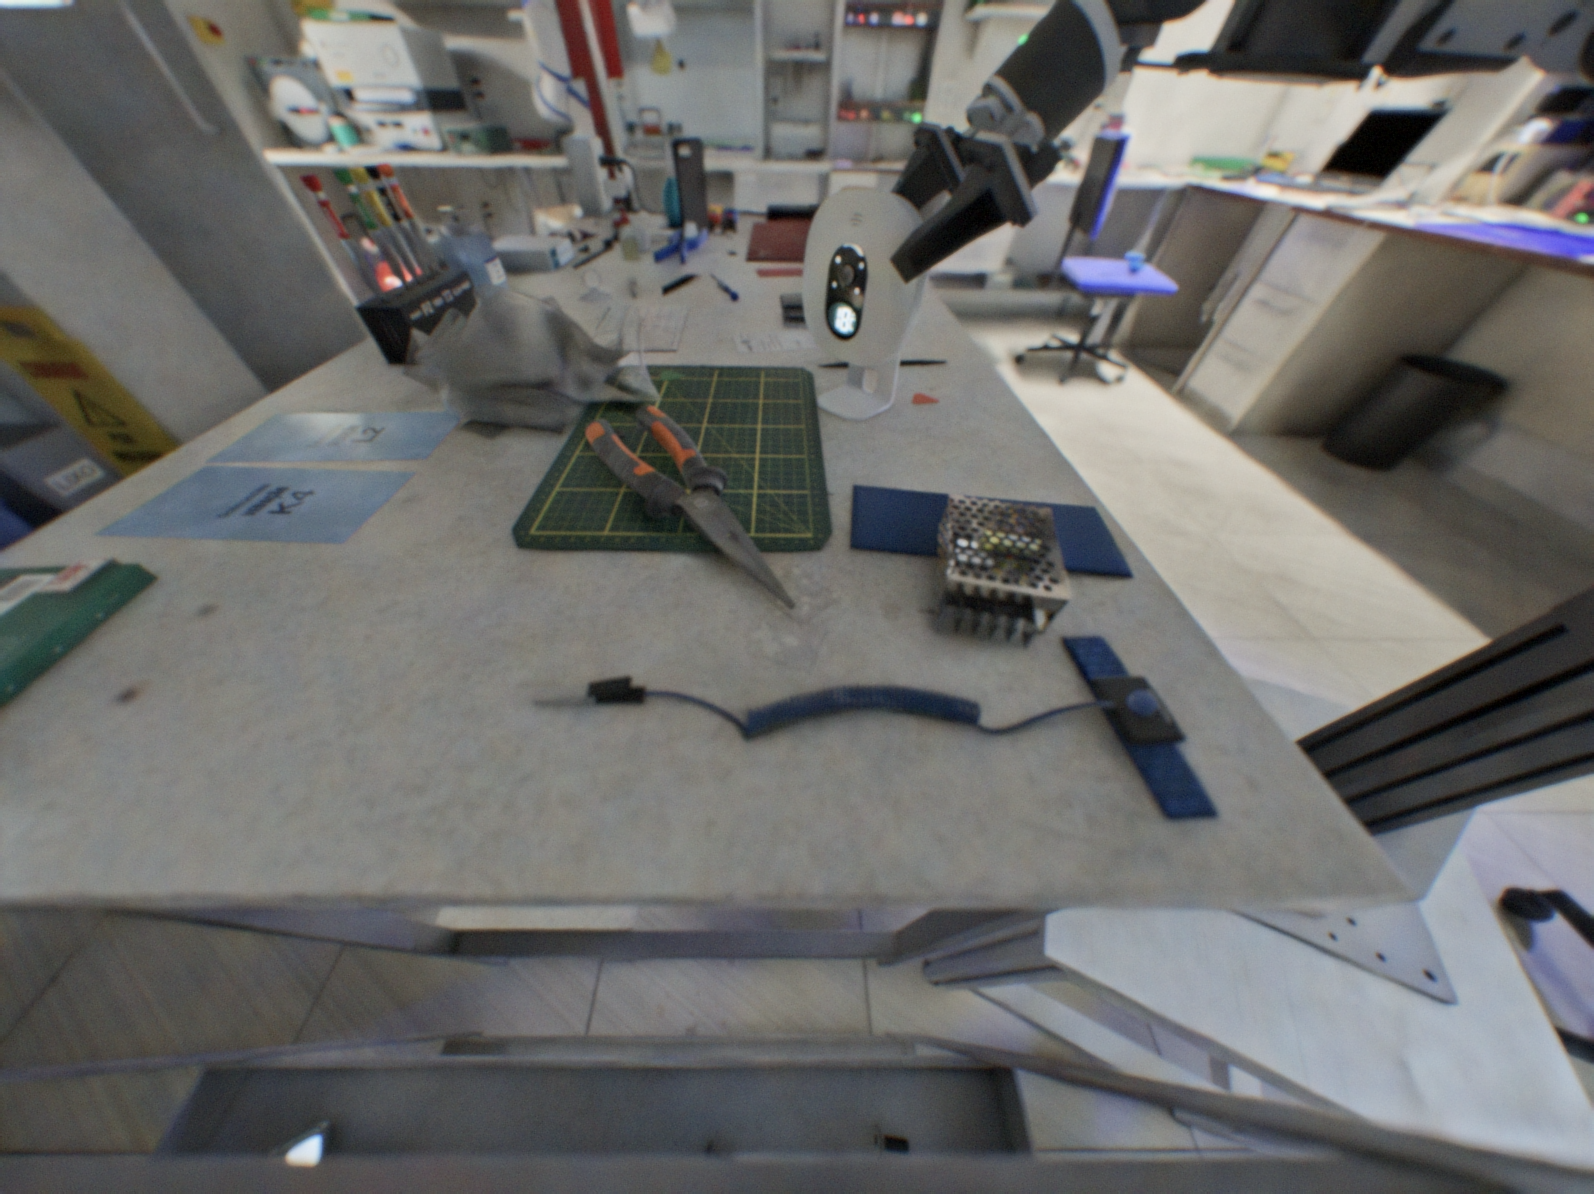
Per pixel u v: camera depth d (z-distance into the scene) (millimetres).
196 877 172
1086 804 194
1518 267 1581
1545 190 1479
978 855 180
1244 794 197
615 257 837
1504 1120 351
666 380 468
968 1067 369
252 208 1513
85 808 187
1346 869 178
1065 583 236
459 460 368
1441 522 1631
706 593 273
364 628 252
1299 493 1741
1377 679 1176
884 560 295
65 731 210
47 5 1203
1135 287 2055
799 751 208
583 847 180
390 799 191
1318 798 197
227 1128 342
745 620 259
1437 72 239
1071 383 2399
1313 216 1691
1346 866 179
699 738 211
